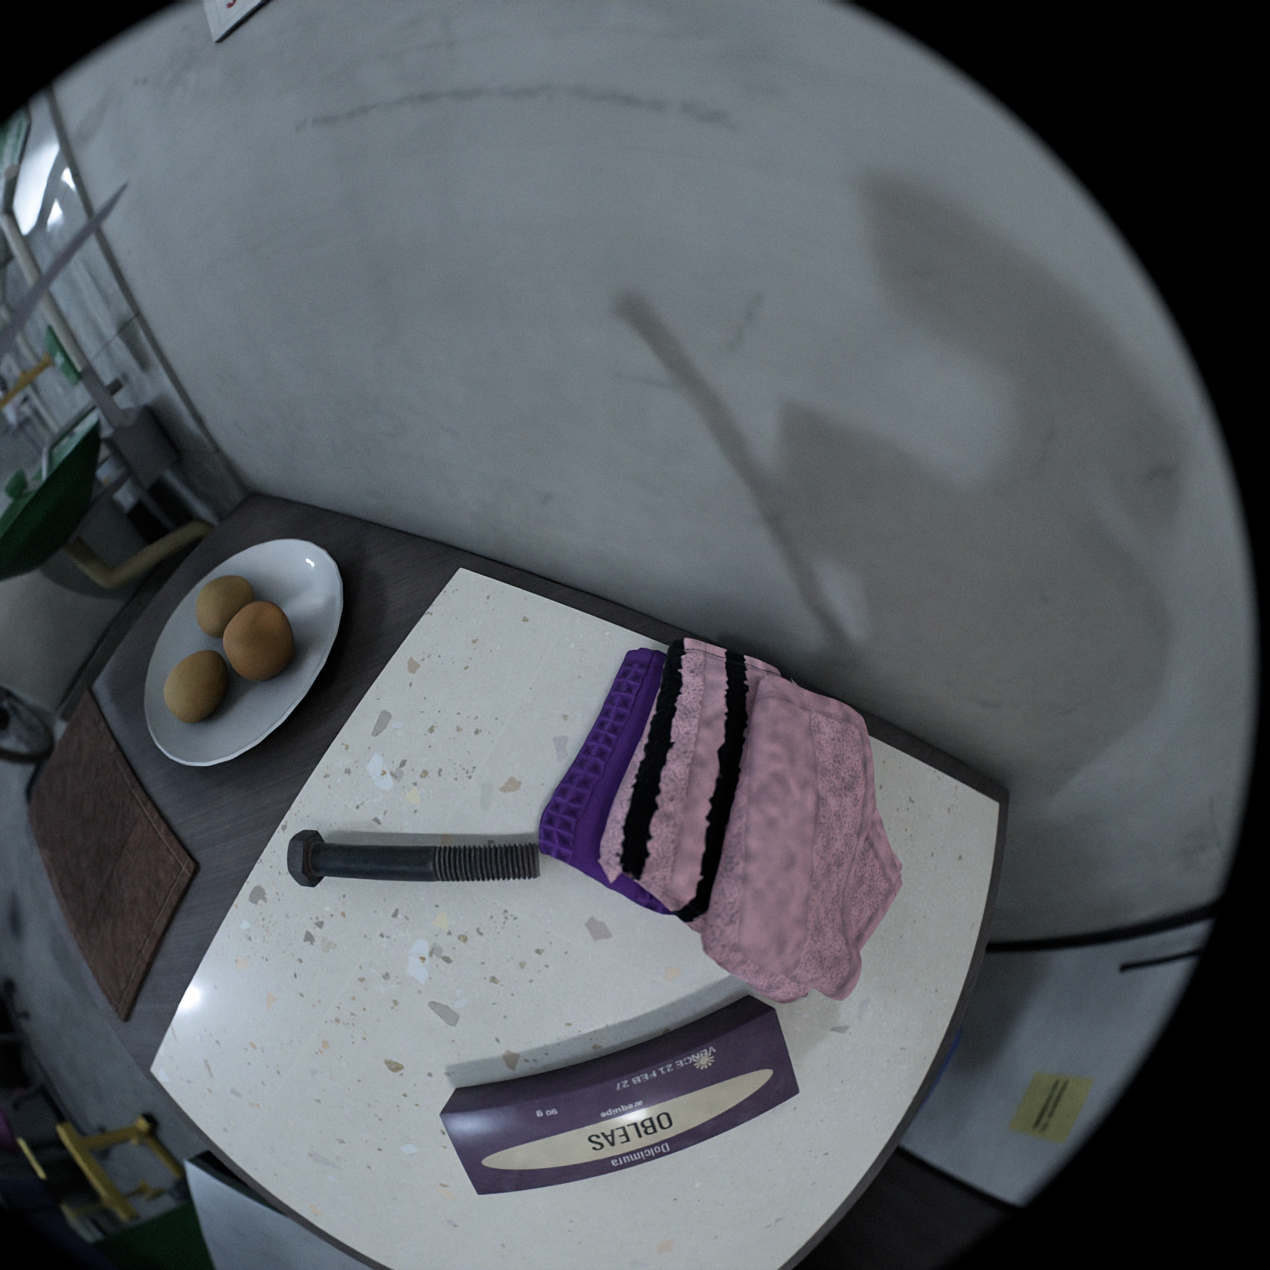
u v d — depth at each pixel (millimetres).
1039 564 79
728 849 143
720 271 90
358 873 190
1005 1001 243
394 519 337
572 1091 119
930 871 155
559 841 188
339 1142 122
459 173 86
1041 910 207
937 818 169
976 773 176
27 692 429
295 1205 85
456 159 80
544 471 217
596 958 175
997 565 98
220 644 304
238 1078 140
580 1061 147
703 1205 80
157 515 873
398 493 302
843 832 143
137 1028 150
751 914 122
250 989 174
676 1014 154
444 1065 152
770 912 121
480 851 194
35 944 727
